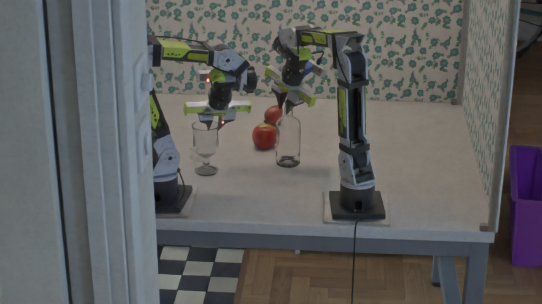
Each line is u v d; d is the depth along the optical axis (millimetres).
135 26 1763
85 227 1720
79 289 1771
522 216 3745
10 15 1530
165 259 3892
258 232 2667
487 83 2848
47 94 1605
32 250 1694
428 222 2662
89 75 1595
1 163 1631
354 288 3699
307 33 2700
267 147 3092
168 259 3891
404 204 2760
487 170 2791
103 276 1742
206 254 3929
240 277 3767
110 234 1721
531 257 3810
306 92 2843
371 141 3164
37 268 1708
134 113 1783
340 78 2613
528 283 3724
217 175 2930
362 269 3825
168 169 2700
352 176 2649
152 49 2555
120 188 1689
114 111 1629
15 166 1632
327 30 2695
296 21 3407
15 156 1625
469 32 3308
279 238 2681
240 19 3420
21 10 1526
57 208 1685
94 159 1653
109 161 1666
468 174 2940
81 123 1629
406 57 3425
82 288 1770
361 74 2618
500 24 2632
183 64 3501
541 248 3786
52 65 1606
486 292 3668
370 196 2675
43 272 1710
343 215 2656
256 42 3448
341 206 2696
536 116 5283
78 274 1759
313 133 3222
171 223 2678
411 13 3362
